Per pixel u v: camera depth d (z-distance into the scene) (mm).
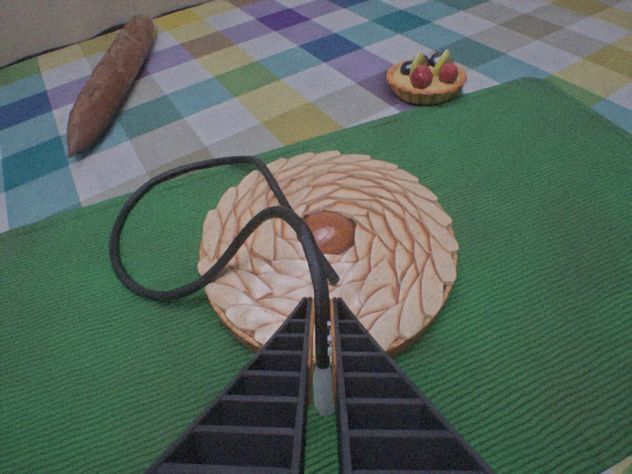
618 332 220
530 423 193
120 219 302
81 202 333
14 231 310
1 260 291
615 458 179
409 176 285
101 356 234
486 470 73
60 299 264
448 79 371
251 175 298
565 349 217
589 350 215
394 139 353
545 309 234
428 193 271
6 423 210
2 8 501
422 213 258
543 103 376
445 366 216
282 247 247
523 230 275
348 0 598
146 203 321
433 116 373
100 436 204
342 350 129
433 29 509
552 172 311
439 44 480
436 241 242
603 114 364
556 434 189
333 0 602
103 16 583
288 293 226
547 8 535
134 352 234
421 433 83
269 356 117
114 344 239
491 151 333
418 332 211
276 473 73
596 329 223
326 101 410
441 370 215
